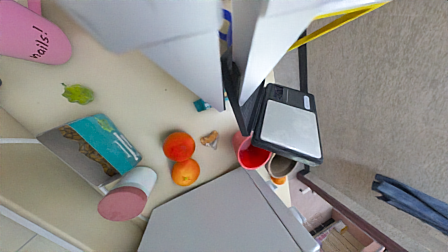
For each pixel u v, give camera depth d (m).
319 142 0.121
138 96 0.265
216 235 0.234
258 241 0.205
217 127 0.346
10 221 0.179
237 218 0.251
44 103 0.224
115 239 0.295
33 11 0.173
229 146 0.379
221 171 0.402
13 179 0.190
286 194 0.561
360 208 1.316
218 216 0.268
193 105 0.306
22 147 0.212
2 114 0.206
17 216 0.185
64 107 0.234
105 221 0.290
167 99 0.284
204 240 0.233
